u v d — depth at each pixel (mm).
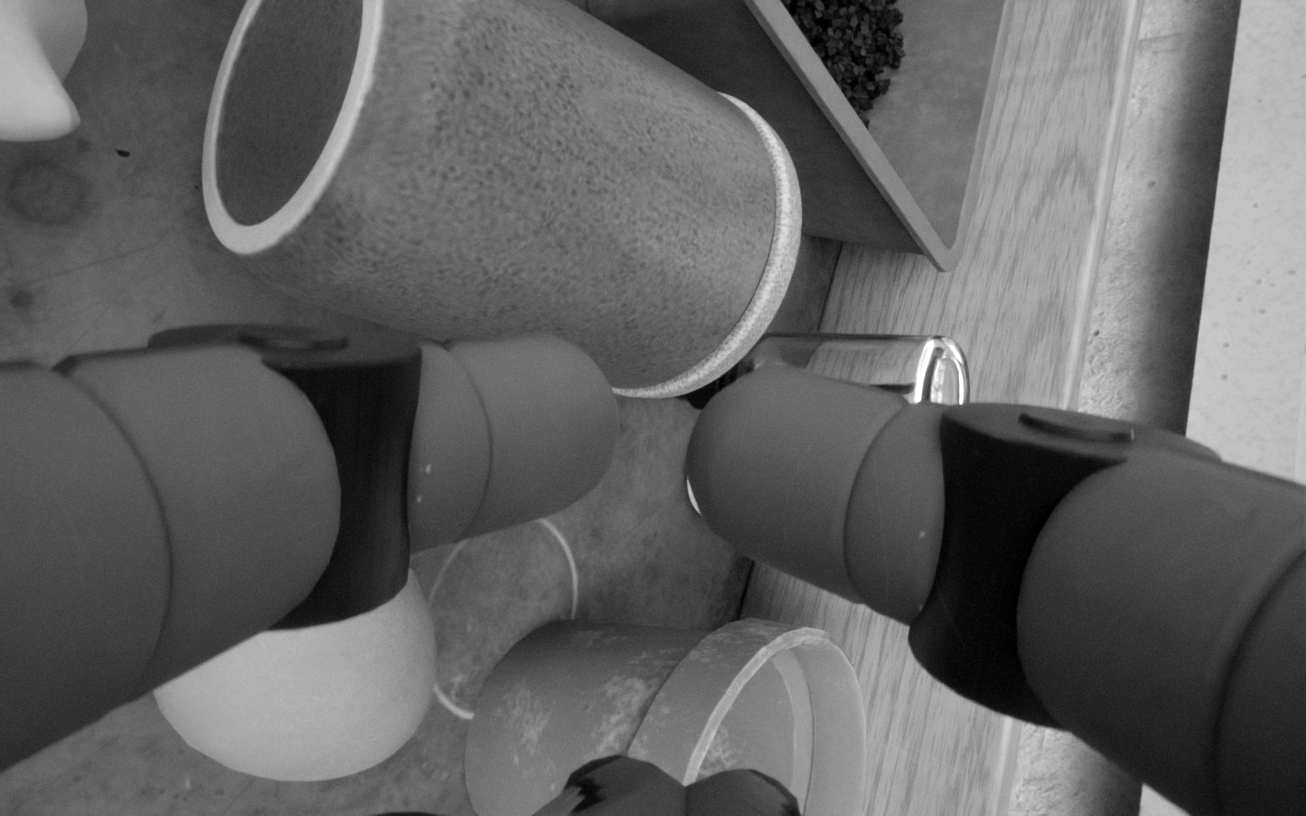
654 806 73
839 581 61
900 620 59
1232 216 410
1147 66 520
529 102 181
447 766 287
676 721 235
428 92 166
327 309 246
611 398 74
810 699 309
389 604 200
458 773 291
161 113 210
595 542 338
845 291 464
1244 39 445
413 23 166
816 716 309
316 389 50
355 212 170
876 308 449
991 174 445
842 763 305
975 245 432
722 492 66
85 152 198
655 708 241
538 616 316
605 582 344
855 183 352
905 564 55
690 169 217
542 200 188
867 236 394
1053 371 383
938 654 54
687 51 310
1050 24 465
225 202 198
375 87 163
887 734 357
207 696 180
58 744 200
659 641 280
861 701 298
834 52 383
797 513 61
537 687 281
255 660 180
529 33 184
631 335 229
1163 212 476
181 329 56
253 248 181
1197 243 459
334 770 201
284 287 190
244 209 192
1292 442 358
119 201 204
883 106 437
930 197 406
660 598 371
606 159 197
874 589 58
